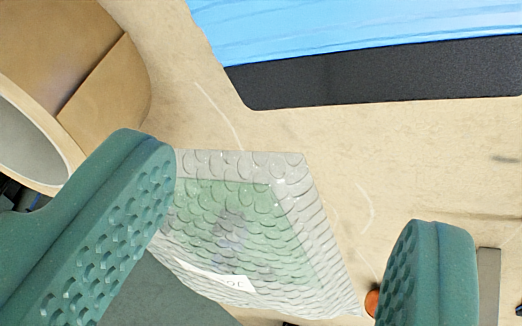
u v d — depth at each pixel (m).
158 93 0.174
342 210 0.203
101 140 0.145
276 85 0.141
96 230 0.054
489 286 0.174
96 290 0.057
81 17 0.134
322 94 0.137
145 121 0.196
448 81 0.114
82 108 0.133
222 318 0.675
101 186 0.059
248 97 0.151
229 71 0.143
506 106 0.118
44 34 0.124
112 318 0.743
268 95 0.146
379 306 0.067
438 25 0.101
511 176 0.142
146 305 0.739
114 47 0.143
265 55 0.132
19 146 0.189
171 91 0.170
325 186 0.190
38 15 0.124
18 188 1.106
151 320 0.715
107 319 0.745
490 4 0.091
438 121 0.134
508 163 0.137
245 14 0.120
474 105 0.123
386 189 0.176
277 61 0.132
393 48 0.112
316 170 0.182
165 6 0.133
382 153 0.158
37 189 0.193
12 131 0.190
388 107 0.137
